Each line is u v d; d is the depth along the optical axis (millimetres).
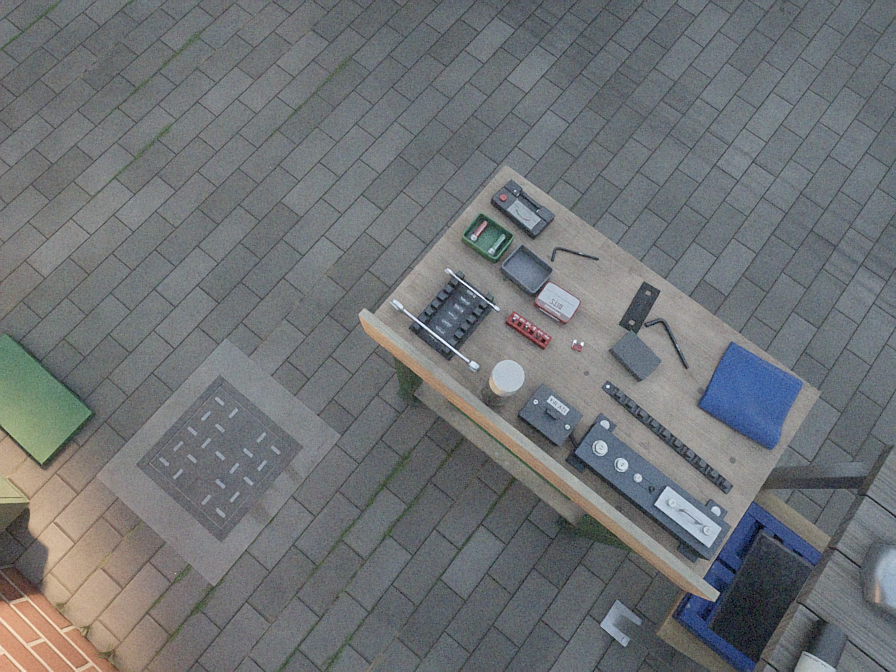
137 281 2023
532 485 1696
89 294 2007
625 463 1047
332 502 1853
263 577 1792
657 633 1505
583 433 1112
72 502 1834
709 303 2053
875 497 1134
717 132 2230
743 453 1110
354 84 2245
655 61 2305
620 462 1047
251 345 1975
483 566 1815
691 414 1126
